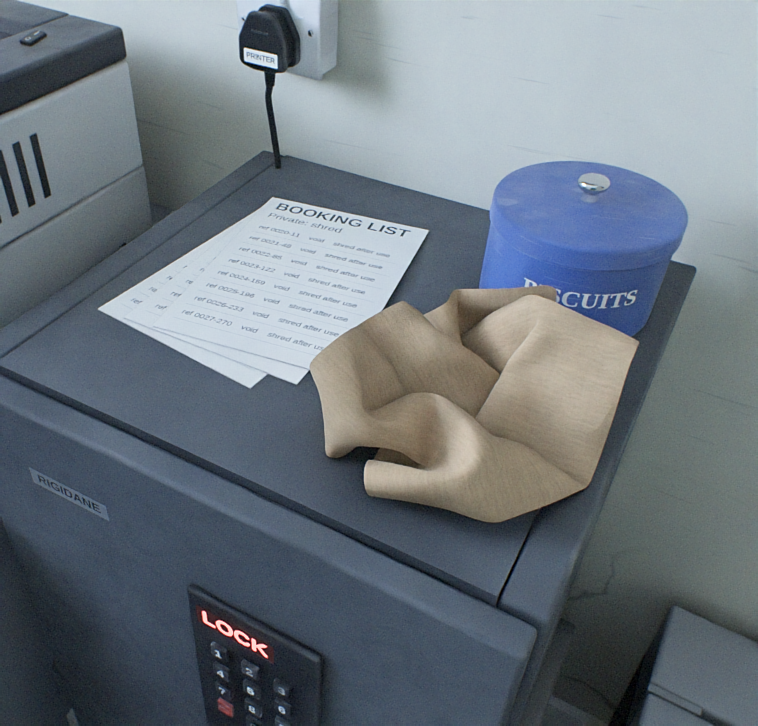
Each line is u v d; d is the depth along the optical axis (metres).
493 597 0.415
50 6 0.876
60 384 0.534
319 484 0.469
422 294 0.617
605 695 1.068
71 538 0.597
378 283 0.621
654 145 0.636
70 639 0.730
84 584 0.636
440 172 0.745
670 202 0.558
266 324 0.580
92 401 0.522
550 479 0.446
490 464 0.430
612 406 0.461
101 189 0.811
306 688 0.522
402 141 0.747
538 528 0.447
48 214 0.755
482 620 0.407
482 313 0.548
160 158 0.921
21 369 0.545
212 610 0.529
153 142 0.913
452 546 0.436
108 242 0.842
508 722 0.476
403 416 0.456
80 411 0.522
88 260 0.825
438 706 0.460
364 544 0.448
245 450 0.489
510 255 0.554
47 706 0.966
